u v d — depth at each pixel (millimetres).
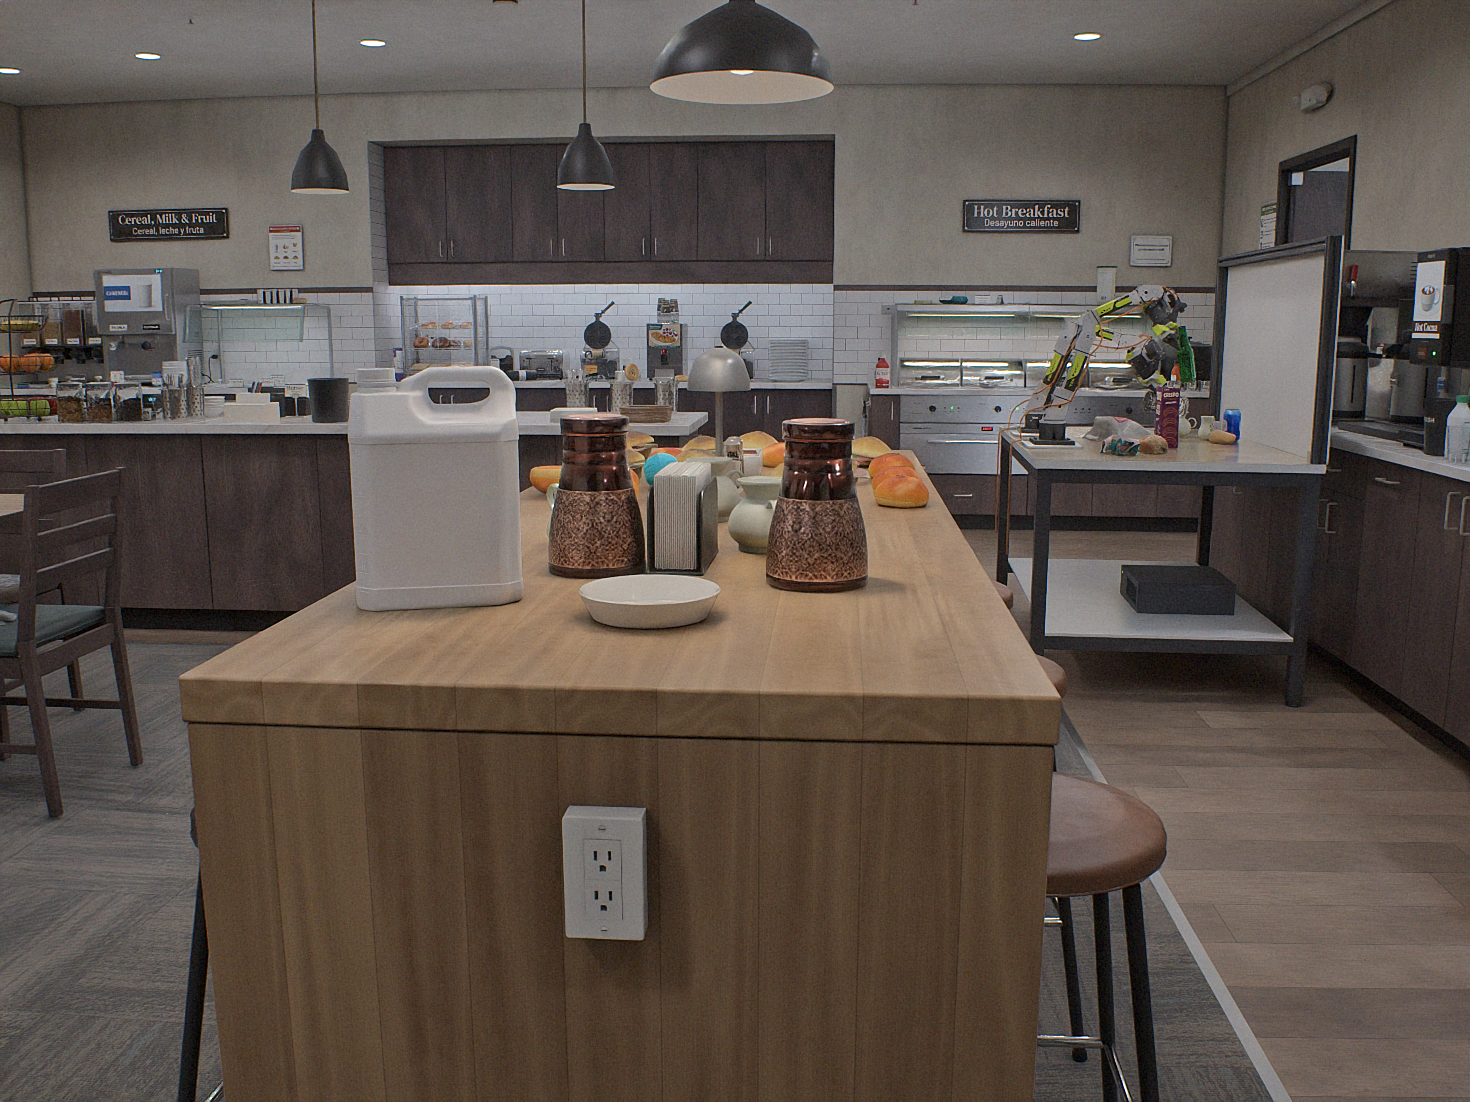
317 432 4890
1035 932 1134
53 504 3105
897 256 8104
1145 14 6039
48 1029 2200
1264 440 4655
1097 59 7101
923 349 8199
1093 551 7036
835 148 8010
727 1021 1172
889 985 1154
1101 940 1703
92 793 3346
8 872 2845
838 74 7629
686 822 1139
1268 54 6861
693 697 1115
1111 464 4058
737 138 8192
